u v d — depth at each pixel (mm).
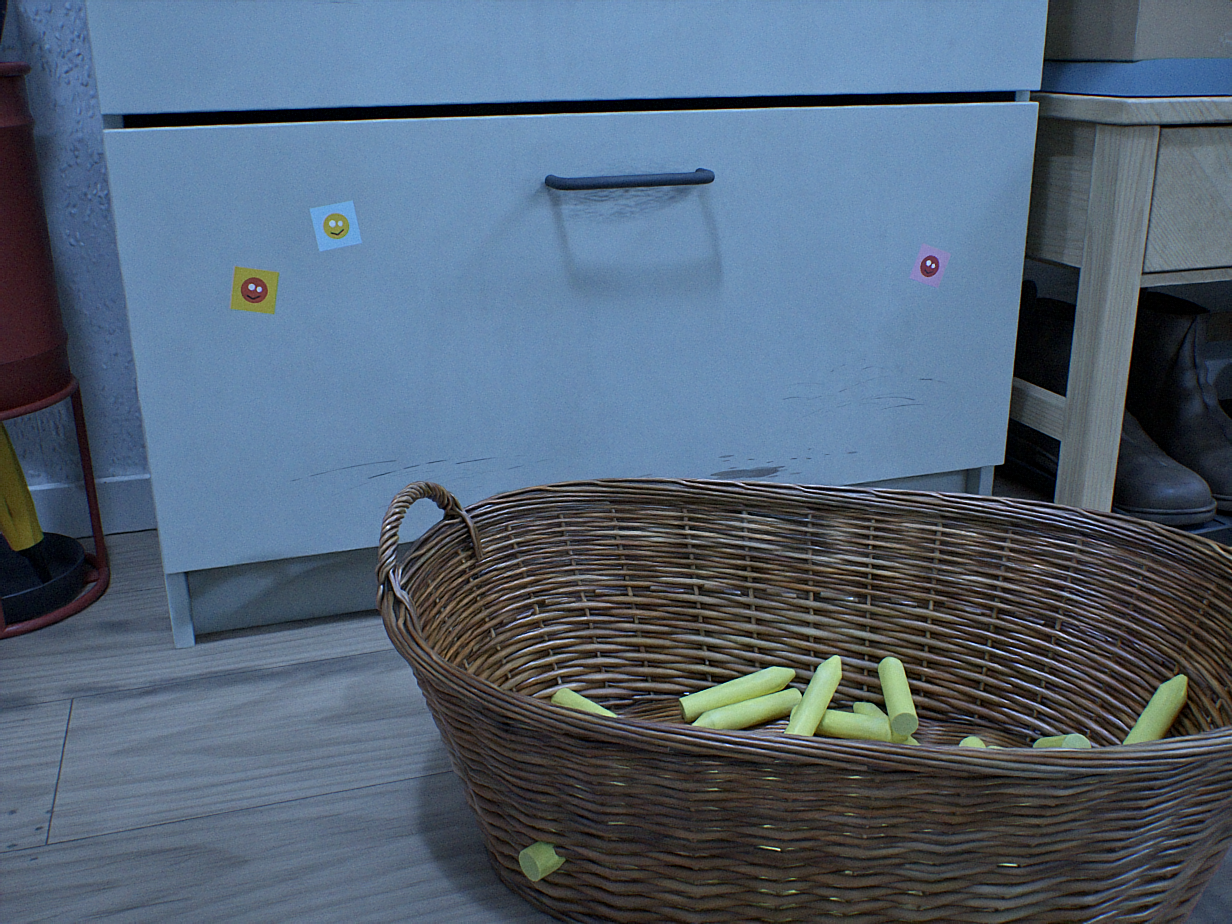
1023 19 1052
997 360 1156
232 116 1147
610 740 582
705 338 1052
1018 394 1245
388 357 970
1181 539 784
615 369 1035
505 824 682
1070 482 1169
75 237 1158
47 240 1024
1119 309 1102
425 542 788
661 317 1033
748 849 609
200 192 887
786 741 561
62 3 1093
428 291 963
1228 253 1126
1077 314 1131
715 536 893
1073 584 831
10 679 963
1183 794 576
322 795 812
